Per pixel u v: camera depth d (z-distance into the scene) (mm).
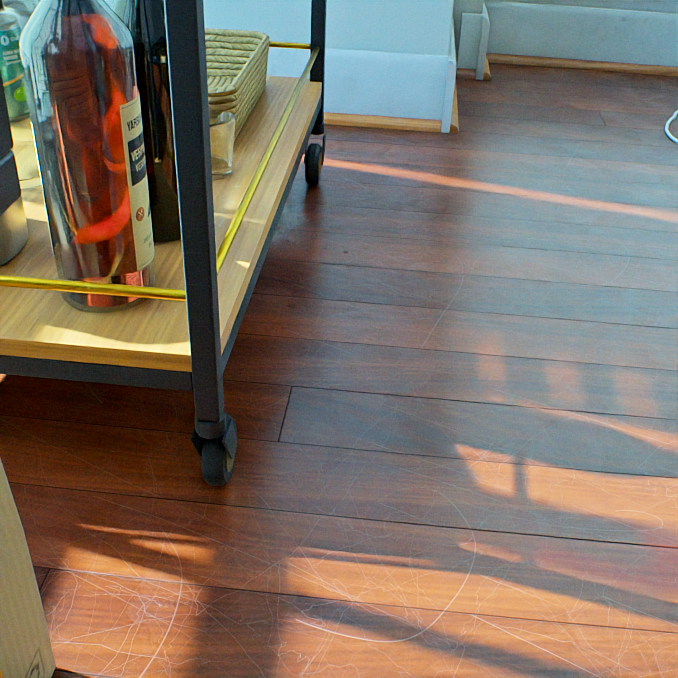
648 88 1671
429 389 821
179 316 647
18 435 744
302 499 691
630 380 844
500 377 841
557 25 1736
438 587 621
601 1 1714
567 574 634
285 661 564
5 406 777
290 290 967
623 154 1362
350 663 564
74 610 592
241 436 754
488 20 1622
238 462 725
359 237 1083
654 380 846
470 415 790
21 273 693
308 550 646
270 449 741
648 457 748
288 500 690
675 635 590
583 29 1735
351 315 927
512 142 1387
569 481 719
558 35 1747
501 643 581
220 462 666
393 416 785
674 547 660
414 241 1079
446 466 730
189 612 594
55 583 611
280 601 605
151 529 658
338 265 1020
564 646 581
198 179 526
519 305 957
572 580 630
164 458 726
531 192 1221
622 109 1554
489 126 1447
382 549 649
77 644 569
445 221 1131
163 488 696
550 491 708
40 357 621
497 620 597
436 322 921
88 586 610
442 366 853
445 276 1007
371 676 557
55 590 605
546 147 1374
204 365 607
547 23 1736
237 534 657
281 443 748
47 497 682
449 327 914
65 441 740
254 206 813
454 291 978
